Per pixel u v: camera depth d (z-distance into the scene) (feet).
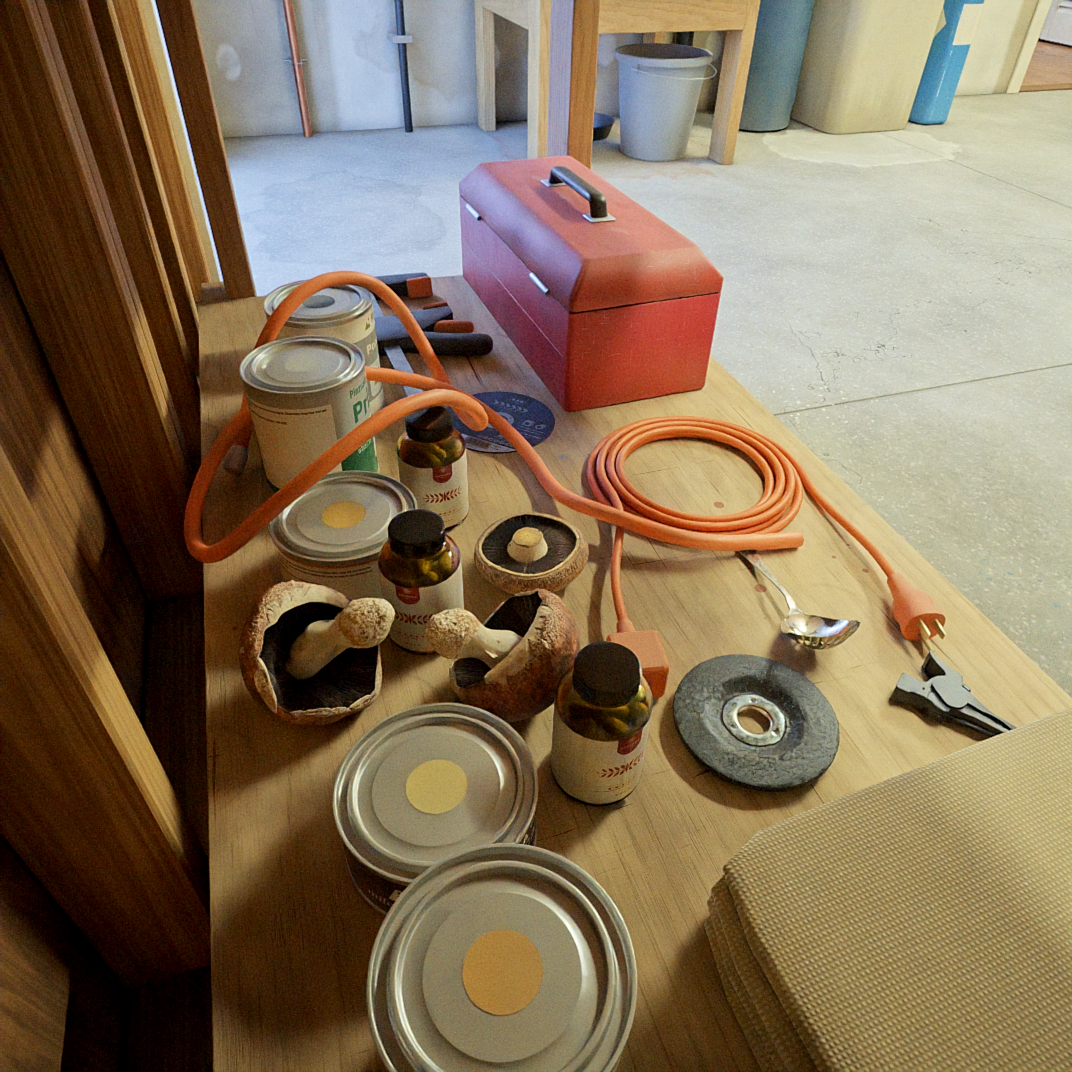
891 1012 1.193
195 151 3.171
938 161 7.997
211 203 3.306
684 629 2.065
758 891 1.329
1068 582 3.211
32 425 2.017
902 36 8.259
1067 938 1.287
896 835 1.421
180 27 2.912
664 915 1.497
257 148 7.828
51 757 1.323
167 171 4.296
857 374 4.521
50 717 1.269
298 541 2.009
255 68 7.828
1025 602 3.116
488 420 2.692
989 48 10.201
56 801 1.391
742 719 1.848
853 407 4.238
